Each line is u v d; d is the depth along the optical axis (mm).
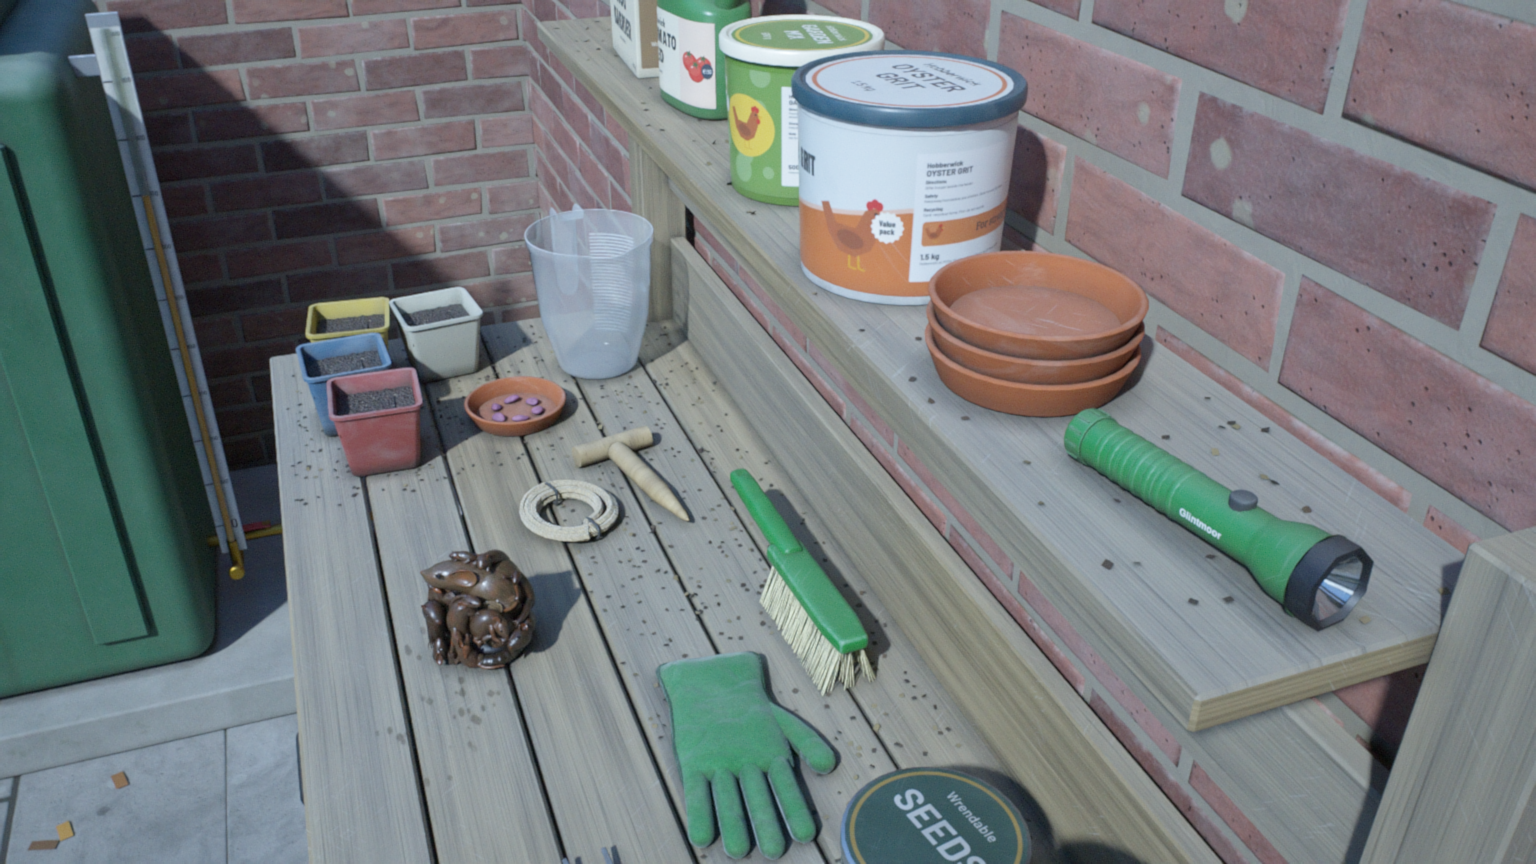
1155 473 587
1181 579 556
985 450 651
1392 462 635
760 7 1350
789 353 1456
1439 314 591
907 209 769
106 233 1920
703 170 1034
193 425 2202
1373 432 641
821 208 798
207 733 2270
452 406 1546
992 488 622
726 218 945
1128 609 537
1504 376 564
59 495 2033
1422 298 599
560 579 1243
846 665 1104
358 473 1398
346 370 1483
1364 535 585
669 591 1227
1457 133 561
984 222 794
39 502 2041
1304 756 672
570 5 2218
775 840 940
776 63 902
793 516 1340
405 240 2804
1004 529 616
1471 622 508
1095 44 808
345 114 2634
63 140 1813
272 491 2797
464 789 1003
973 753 1040
